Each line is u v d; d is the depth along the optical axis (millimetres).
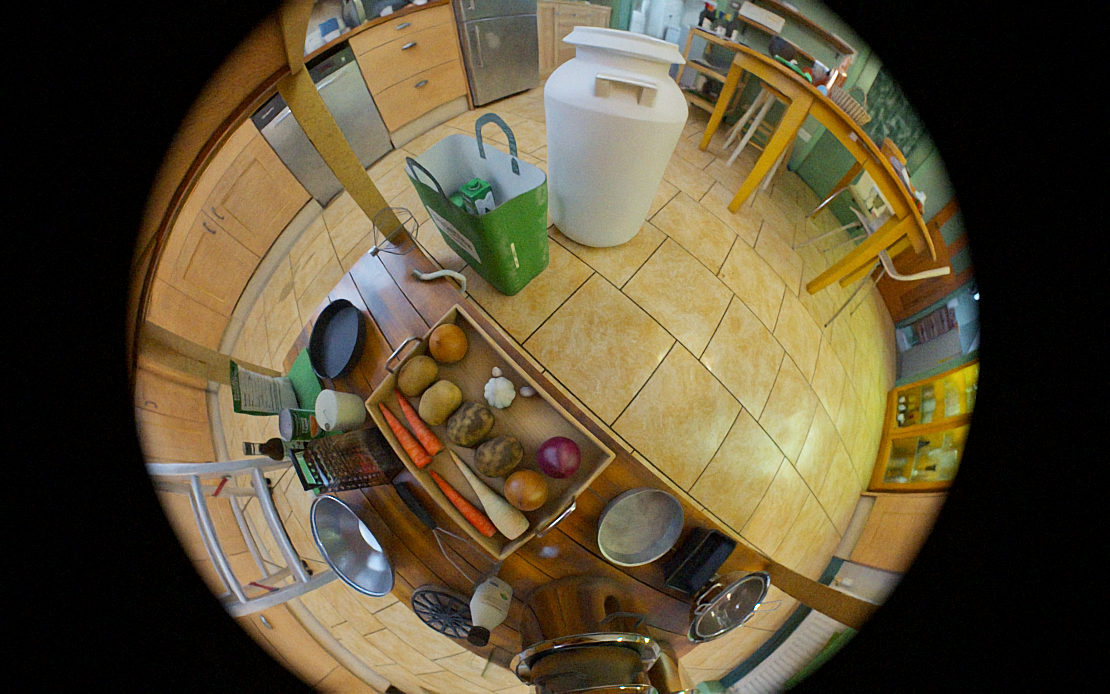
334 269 772
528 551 336
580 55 258
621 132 342
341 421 336
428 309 484
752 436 566
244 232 475
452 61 749
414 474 341
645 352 658
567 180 518
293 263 811
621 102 289
